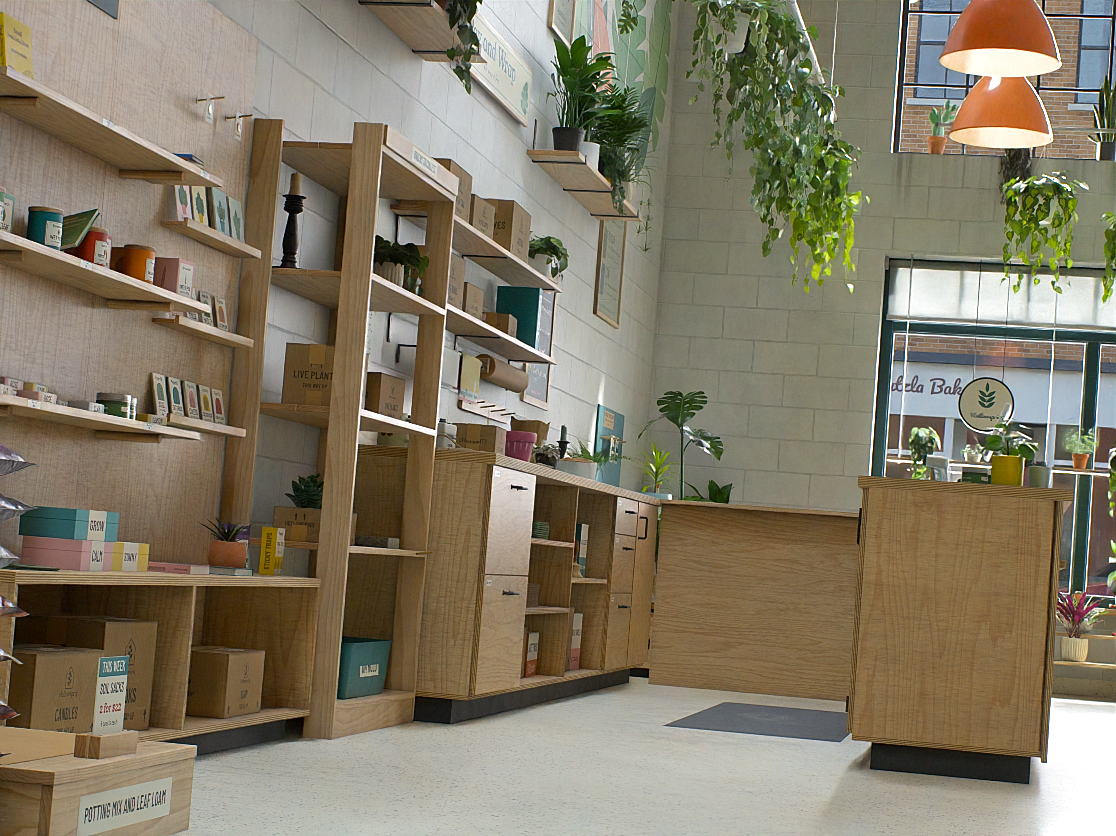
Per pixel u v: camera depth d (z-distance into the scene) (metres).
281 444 7.001
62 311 5.293
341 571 6.399
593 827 4.755
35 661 4.595
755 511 10.703
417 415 7.303
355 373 6.437
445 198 7.280
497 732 7.101
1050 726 9.822
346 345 6.449
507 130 9.727
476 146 9.205
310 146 6.537
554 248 9.905
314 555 7.337
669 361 13.949
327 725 6.373
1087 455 13.432
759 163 9.814
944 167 13.698
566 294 11.206
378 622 7.327
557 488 8.874
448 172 7.201
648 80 13.148
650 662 10.748
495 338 9.033
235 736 5.888
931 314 13.812
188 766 4.193
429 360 7.309
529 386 10.443
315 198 7.177
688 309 13.950
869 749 7.617
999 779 6.726
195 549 6.260
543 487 8.886
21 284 5.067
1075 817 5.797
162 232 5.872
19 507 3.516
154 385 5.847
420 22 7.723
